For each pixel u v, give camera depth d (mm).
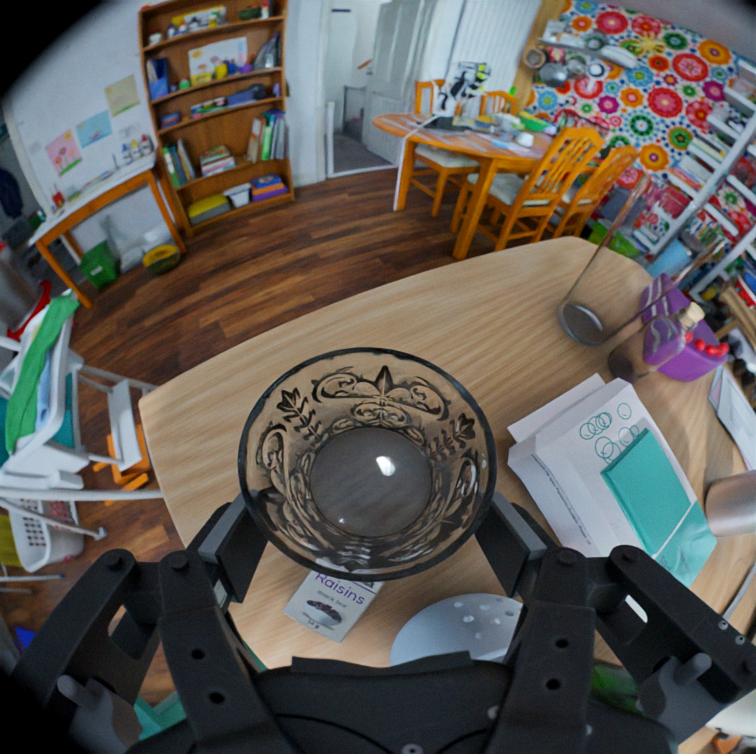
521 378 220
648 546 119
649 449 145
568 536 144
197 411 166
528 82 1548
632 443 149
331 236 1585
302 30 657
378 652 117
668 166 1287
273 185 1575
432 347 219
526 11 760
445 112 948
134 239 1282
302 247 1507
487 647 76
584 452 144
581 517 133
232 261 1391
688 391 253
